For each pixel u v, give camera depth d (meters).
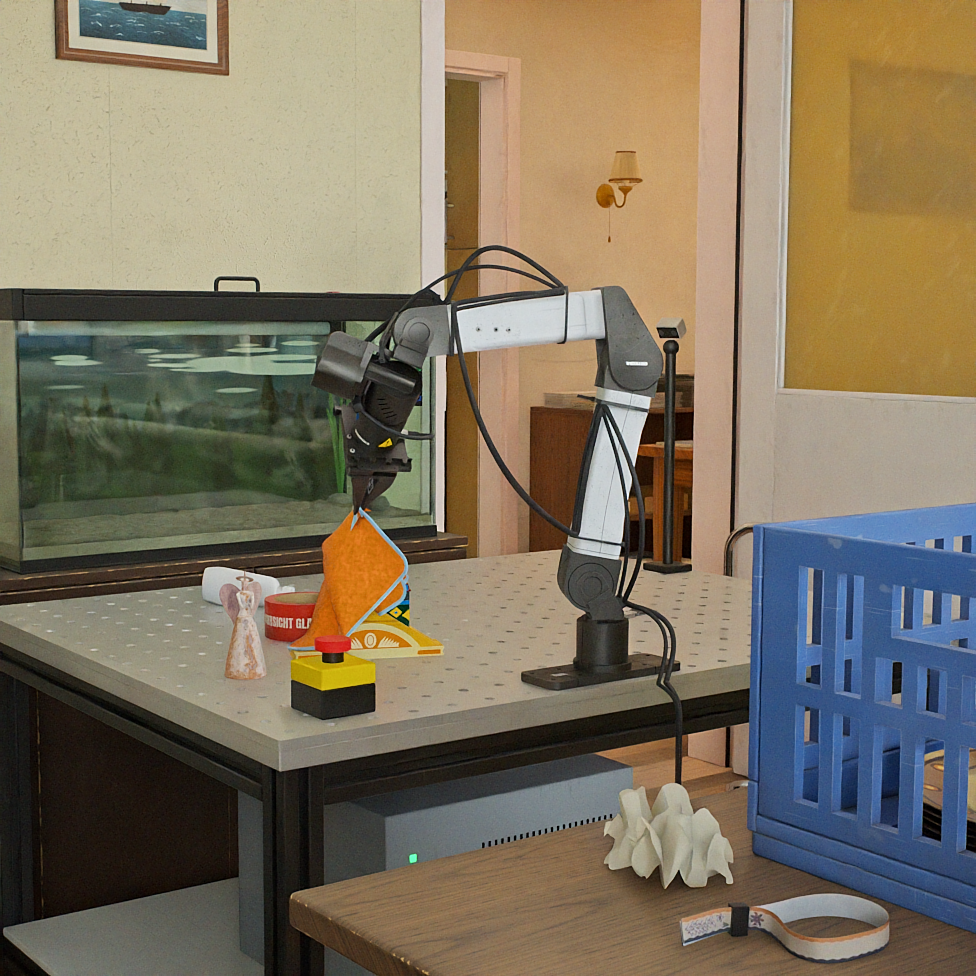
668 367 2.755
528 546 6.200
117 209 3.038
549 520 1.845
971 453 3.486
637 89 6.328
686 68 6.470
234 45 3.151
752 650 1.157
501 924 1.031
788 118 3.830
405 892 1.088
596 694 1.908
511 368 6.065
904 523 1.235
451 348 1.881
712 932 1.007
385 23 3.348
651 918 1.043
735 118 4.000
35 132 2.933
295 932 1.708
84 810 2.666
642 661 2.005
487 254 6.078
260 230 3.218
